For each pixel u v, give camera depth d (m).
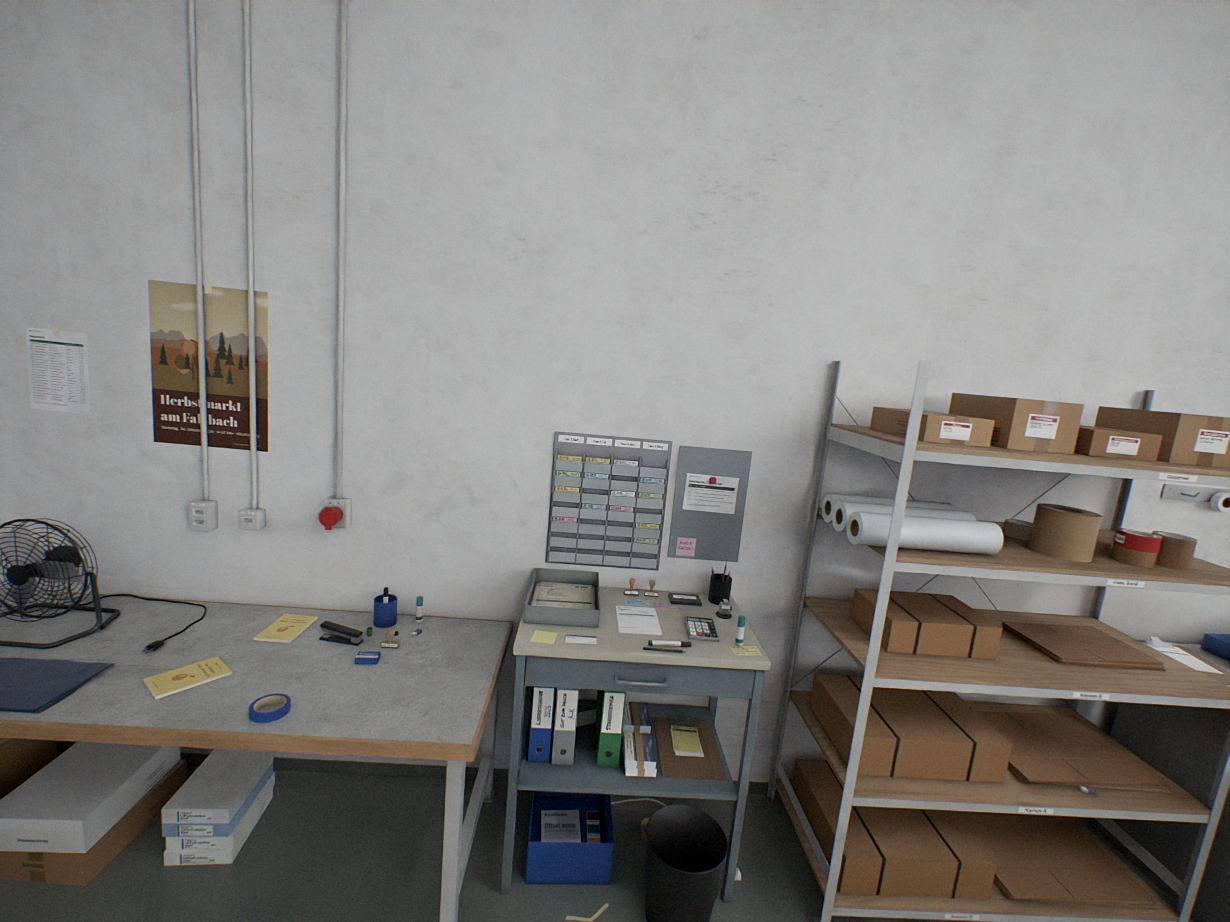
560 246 2.050
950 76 2.007
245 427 2.111
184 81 1.910
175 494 2.143
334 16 1.896
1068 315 2.169
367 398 2.112
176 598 2.211
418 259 2.037
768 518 2.256
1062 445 1.760
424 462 2.162
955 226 2.095
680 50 1.957
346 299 2.050
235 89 1.921
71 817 1.769
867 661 1.718
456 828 1.604
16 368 2.043
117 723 1.486
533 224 2.033
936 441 1.736
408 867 1.966
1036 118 2.043
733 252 2.078
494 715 2.232
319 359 2.081
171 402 2.085
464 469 2.173
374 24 1.905
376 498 2.177
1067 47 2.007
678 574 2.281
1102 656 1.939
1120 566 1.785
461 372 2.111
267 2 1.881
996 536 1.733
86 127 1.921
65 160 1.936
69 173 1.943
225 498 2.153
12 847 1.764
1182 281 2.165
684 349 2.130
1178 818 1.866
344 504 2.126
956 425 1.733
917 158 2.049
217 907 1.771
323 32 1.903
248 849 1.979
